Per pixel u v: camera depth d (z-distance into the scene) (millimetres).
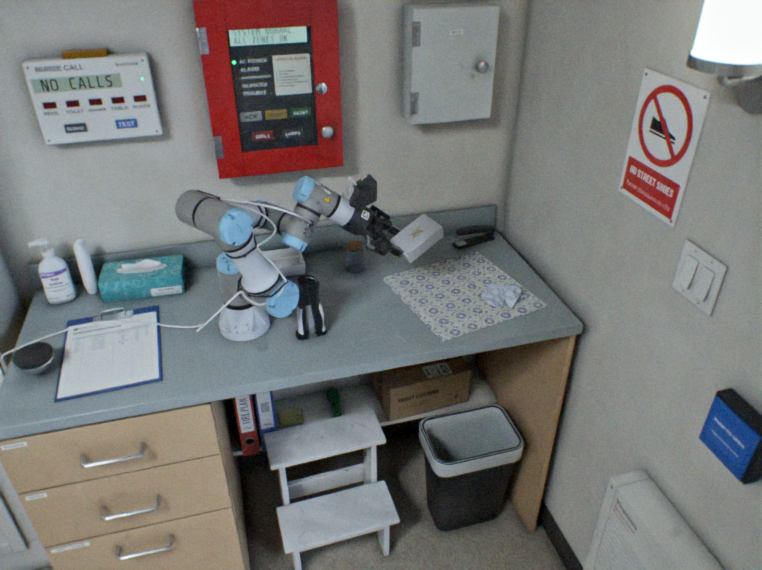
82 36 1457
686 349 1294
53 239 1690
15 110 1499
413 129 1811
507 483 2041
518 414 2037
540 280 1777
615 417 1590
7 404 1344
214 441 1462
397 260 1873
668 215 1283
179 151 1660
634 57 1318
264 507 2184
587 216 1582
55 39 1444
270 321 1607
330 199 1421
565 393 1830
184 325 1592
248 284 1370
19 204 1617
